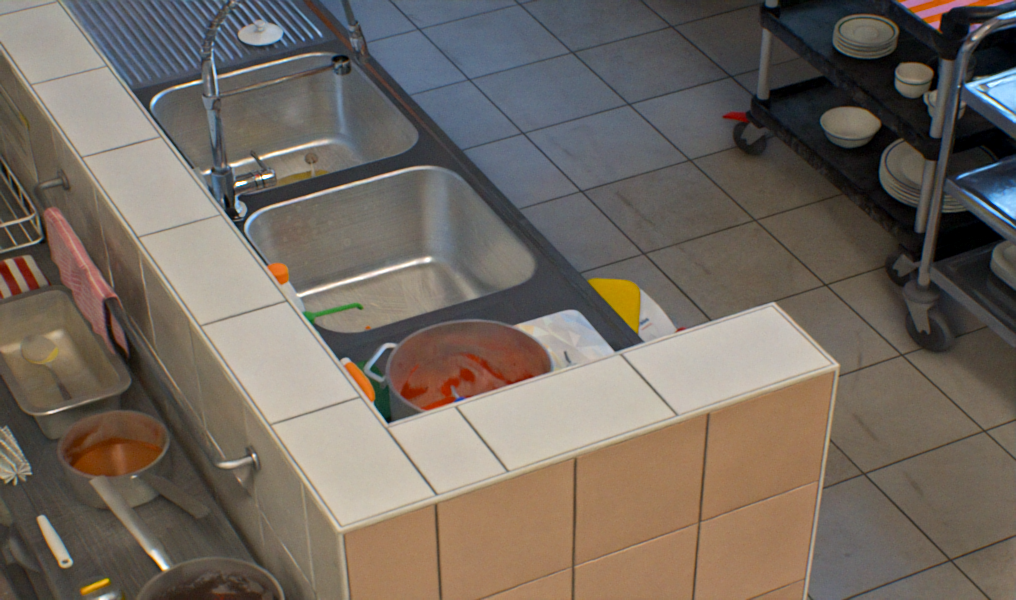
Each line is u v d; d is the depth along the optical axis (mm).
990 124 4798
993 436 4656
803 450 3121
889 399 4753
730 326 3088
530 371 3394
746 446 3050
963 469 4575
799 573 3340
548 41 5919
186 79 4262
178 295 3153
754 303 5018
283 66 4324
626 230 5242
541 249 3818
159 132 3482
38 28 3733
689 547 3154
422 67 5819
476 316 3678
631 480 2981
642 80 5763
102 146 3451
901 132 4772
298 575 3076
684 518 3099
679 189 5374
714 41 5914
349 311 4062
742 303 5019
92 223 3506
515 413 2945
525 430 2918
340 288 4111
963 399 4751
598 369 3016
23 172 3920
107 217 3377
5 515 4160
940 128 4680
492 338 3391
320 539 2876
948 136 4468
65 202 3653
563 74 5788
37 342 3652
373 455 2880
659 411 2946
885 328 4944
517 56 5860
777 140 5540
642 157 5483
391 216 4075
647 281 5085
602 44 5908
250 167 4426
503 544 2947
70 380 3591
